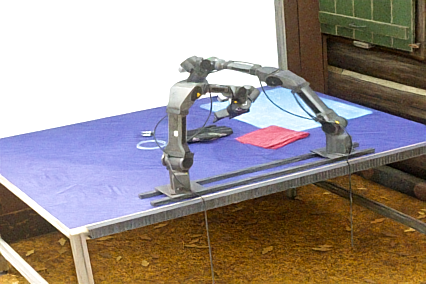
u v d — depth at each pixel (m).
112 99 3.987
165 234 4.303
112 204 3.024
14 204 4.255
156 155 3.470
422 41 4.147
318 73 4.833
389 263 3.870
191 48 4.078
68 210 2.998
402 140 3.455
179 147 2.974
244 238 4.204
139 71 3.998
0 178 3.390
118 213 2.947
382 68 4.481
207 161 3.369
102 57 3.892
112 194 3.111
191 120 3.875
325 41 4.779
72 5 3.745
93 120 3.967
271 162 3.266
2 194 4.207
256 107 3.992
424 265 3.832
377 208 3.986
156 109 4.069
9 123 3.804
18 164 3.472
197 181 3.131
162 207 2.978
